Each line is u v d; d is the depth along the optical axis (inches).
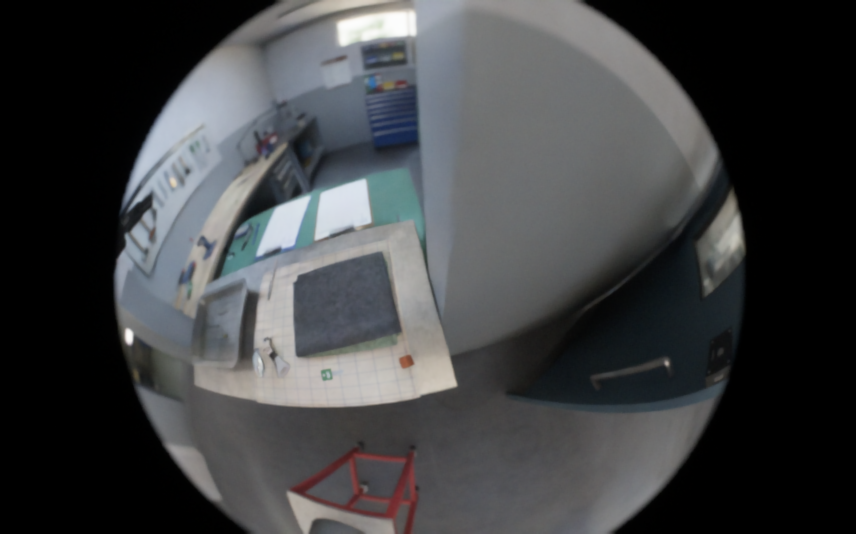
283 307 14.98
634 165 3.94
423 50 2.95
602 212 6.60
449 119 3.45
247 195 35.41
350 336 12.43
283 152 54.32
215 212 33.94
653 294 16.80
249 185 37.32
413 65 71.34
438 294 13.18
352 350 12.94
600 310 36.90
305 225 25.20
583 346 29.67
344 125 98.97
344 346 12.45
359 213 25.38
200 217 29.89
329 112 86.44
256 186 40.34
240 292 15.61
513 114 2.89
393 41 52.17
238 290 15.52
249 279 16.66
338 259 17.41
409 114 87.67
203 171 26.32
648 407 5.89
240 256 23.19
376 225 24.24
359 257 16.29
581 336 35.10
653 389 6.47
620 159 3.80
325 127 95.06
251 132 48.64
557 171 4.40
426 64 3.27
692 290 7.01
